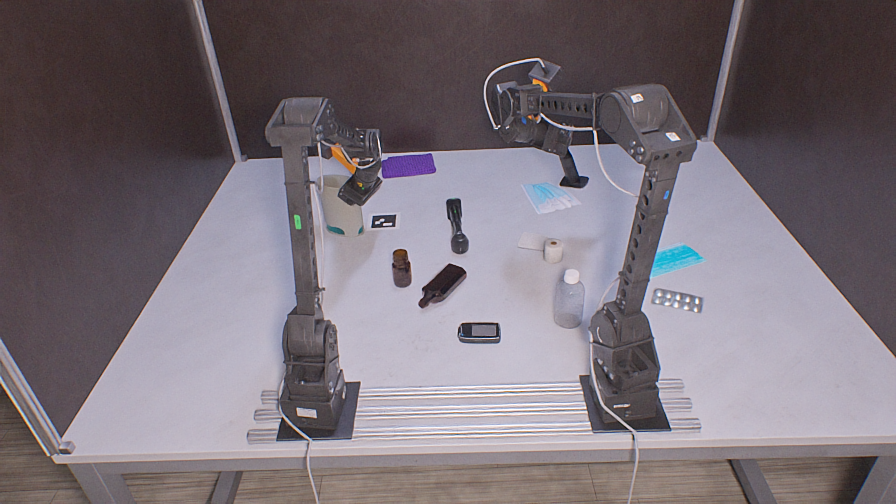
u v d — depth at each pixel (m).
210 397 1.257
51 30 1.204
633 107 0.880
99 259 1.332
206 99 1.932
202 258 1.674
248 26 1.918
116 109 1.421
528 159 2.065
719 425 1.137
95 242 1.320
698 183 1.875
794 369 1.240
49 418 1.157
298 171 1.016
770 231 1.645
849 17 1.360
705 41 1.932
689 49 1.947
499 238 1.682
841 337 1.308
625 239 1.648
